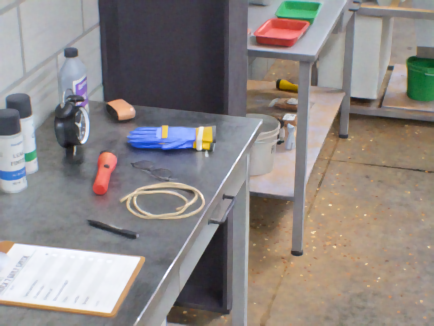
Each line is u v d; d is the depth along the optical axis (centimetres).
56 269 193.2
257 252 375.3
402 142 475.1
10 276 190.6
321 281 356.0
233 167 239.5
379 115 492.3
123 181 231.4
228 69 295.5
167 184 229.3
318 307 340.1
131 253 200.0
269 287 352.0
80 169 237.5
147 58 314.5
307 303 342.4
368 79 490.7
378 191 425.0
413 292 349.4
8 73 246.1
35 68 261.3
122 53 316.3
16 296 184.0
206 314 335.7
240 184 264.4
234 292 288.5
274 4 393.1
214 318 333.4
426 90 496.5
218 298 341.5
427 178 437.4
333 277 358.6
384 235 388.4
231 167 239.1
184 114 271.4
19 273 191.7
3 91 244.7
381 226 395.3
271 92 466.3
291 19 365.9
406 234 389.2
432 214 405.3
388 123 497.6
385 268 364.8
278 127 375.6
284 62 586.6
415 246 380.3
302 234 369.9
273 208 409.5
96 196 224.0
